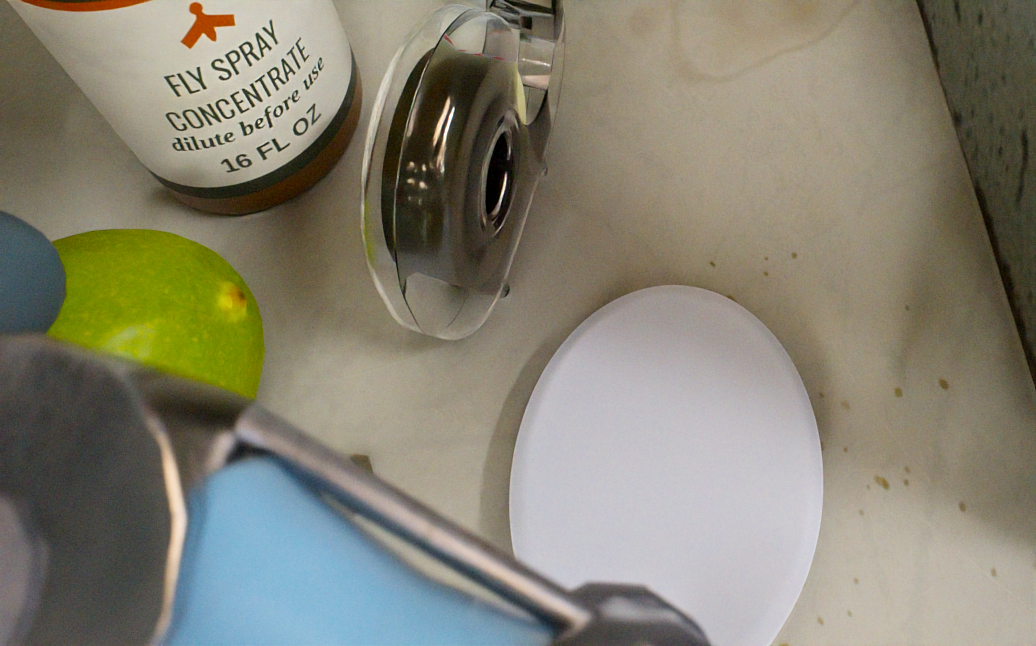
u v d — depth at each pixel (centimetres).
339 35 23.8
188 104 19.5
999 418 24.0
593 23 29.5
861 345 24.5
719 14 30.8
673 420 20.8
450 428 21.3
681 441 20.5
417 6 28.6
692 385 21.3
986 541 22.1
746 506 20.0
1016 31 24.6
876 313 25.2
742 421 21.1
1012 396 24.5
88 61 18.0
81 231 22.4
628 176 26.3
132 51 17.9
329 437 20.7
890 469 22.7
